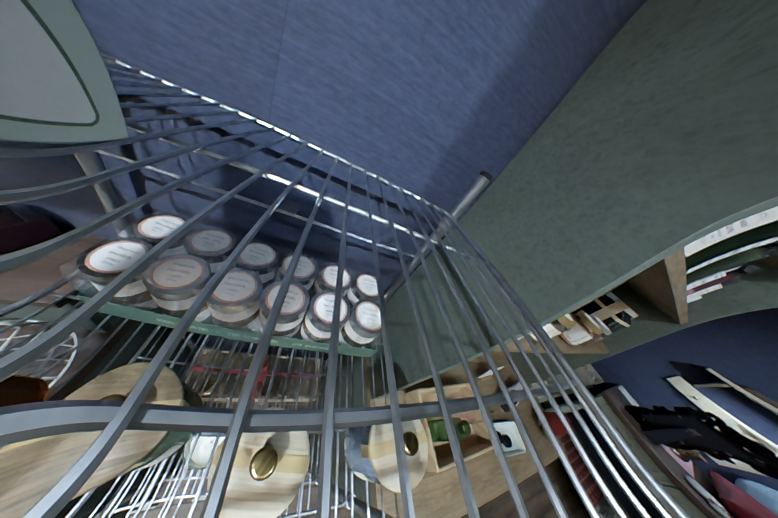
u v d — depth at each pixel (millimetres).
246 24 165
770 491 930
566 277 191
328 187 310
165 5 146
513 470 514
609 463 72
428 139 272
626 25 179
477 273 305
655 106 147
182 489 602
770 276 406
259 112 225
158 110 203
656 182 139
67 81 52
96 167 196
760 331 1027
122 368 121
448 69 213
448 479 431
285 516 285
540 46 197
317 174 293
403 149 279
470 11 175
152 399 119
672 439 965
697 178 118
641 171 149
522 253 245
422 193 336
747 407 1008
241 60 186
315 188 309
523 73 218
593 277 169
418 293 444
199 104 154
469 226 352
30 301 167
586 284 173
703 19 136
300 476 130
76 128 57
